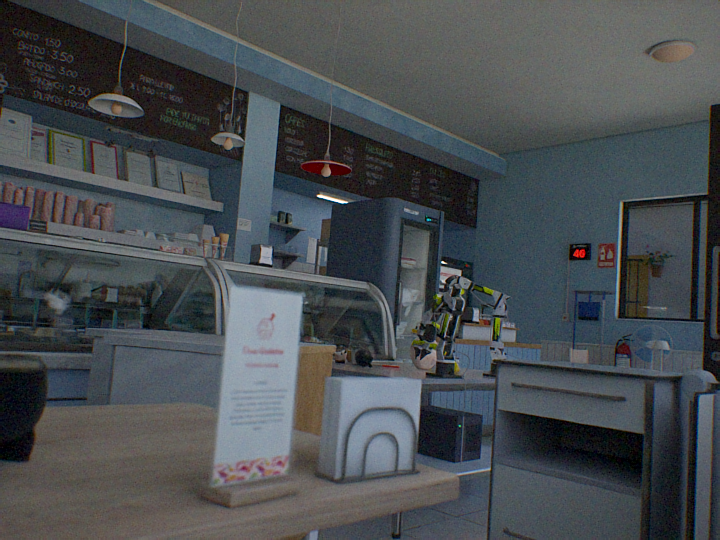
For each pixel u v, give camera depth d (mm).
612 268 7328
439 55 5702
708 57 5343
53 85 4824
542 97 6499
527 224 8195
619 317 7295
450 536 2922
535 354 6572
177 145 5622
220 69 5587
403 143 7375
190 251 3806
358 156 7142
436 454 3552
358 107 6525
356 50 5730
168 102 5498
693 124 6873
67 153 5366
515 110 6927
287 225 6875
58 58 4852
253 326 704
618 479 1586
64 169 5097
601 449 1949
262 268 4018
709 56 5323
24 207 3072
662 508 1558
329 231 5200
